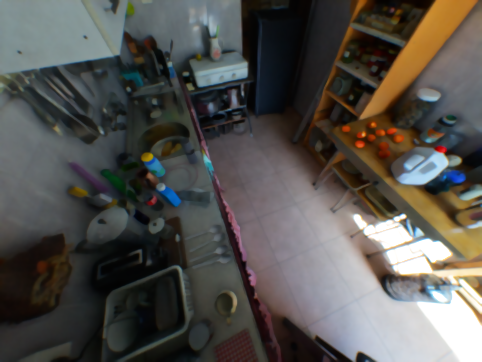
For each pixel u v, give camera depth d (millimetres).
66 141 663
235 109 2194
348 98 1502
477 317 1220
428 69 1159
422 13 976
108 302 529
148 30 1518
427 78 1178
